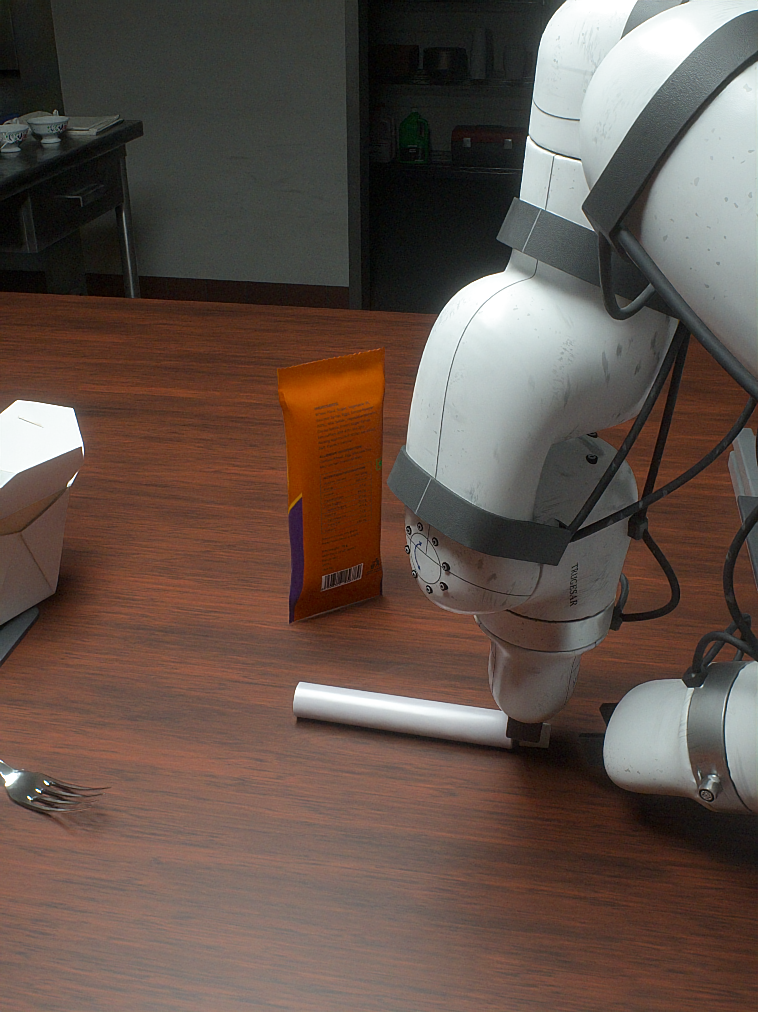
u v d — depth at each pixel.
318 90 3.581
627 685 0.697
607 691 0.692
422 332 1.293
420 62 5.951
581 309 0.456
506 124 6.024
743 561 0.831
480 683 0.700
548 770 0.628
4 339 1.281
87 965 0.509
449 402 0.467
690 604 0.779
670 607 0.554
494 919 0.533
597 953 0.515
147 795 0.611
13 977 0.502
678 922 0.530
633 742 0.547
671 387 0.494
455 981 0.501
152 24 3.578
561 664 0.569
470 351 0.453
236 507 0.910
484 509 0.477
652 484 0.522
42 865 0.564
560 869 0.561
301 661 0.722
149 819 0.594
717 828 0.586
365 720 0.650
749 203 0.285
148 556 0.841
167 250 3.971
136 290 2.878
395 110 6.106
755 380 0.299
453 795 0.610
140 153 3.809
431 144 6.161
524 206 0.455
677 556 0.838
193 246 3.944
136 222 3.941
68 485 0.767
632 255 0.315
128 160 3.830
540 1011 0.487
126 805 0.604
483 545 0.480
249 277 3.960
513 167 6.132
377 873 0.560
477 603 0.515
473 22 5.794
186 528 0.879
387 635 0.747
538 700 0.579
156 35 3.594
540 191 0.448
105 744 0.649
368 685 0.699
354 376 0.686
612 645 0.736
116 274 4.060
